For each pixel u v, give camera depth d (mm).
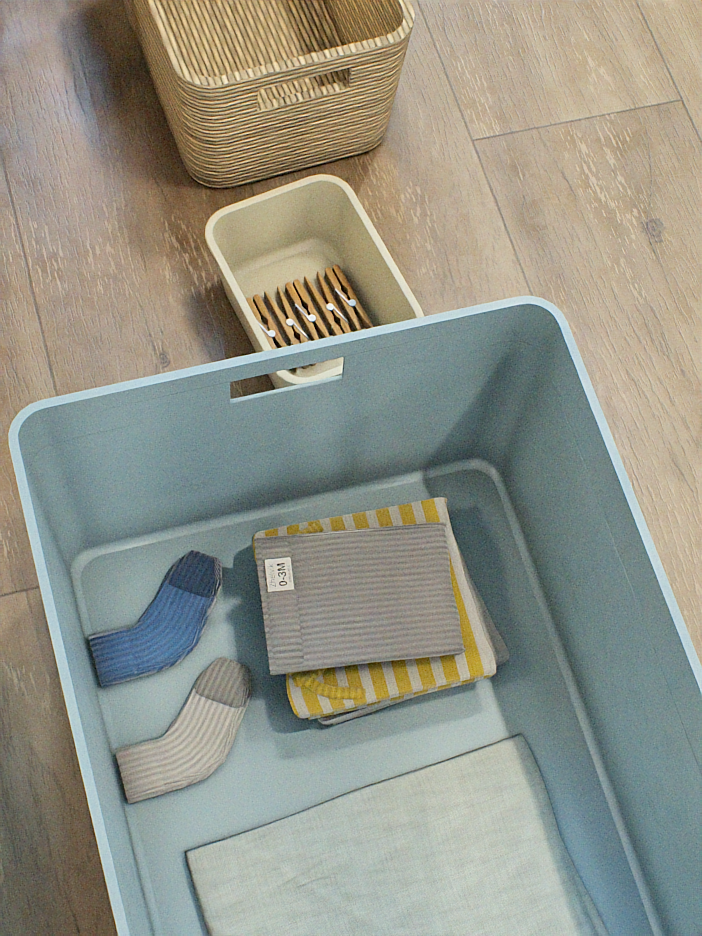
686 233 1306
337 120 1253
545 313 1014
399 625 1074
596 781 1102
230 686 1102
